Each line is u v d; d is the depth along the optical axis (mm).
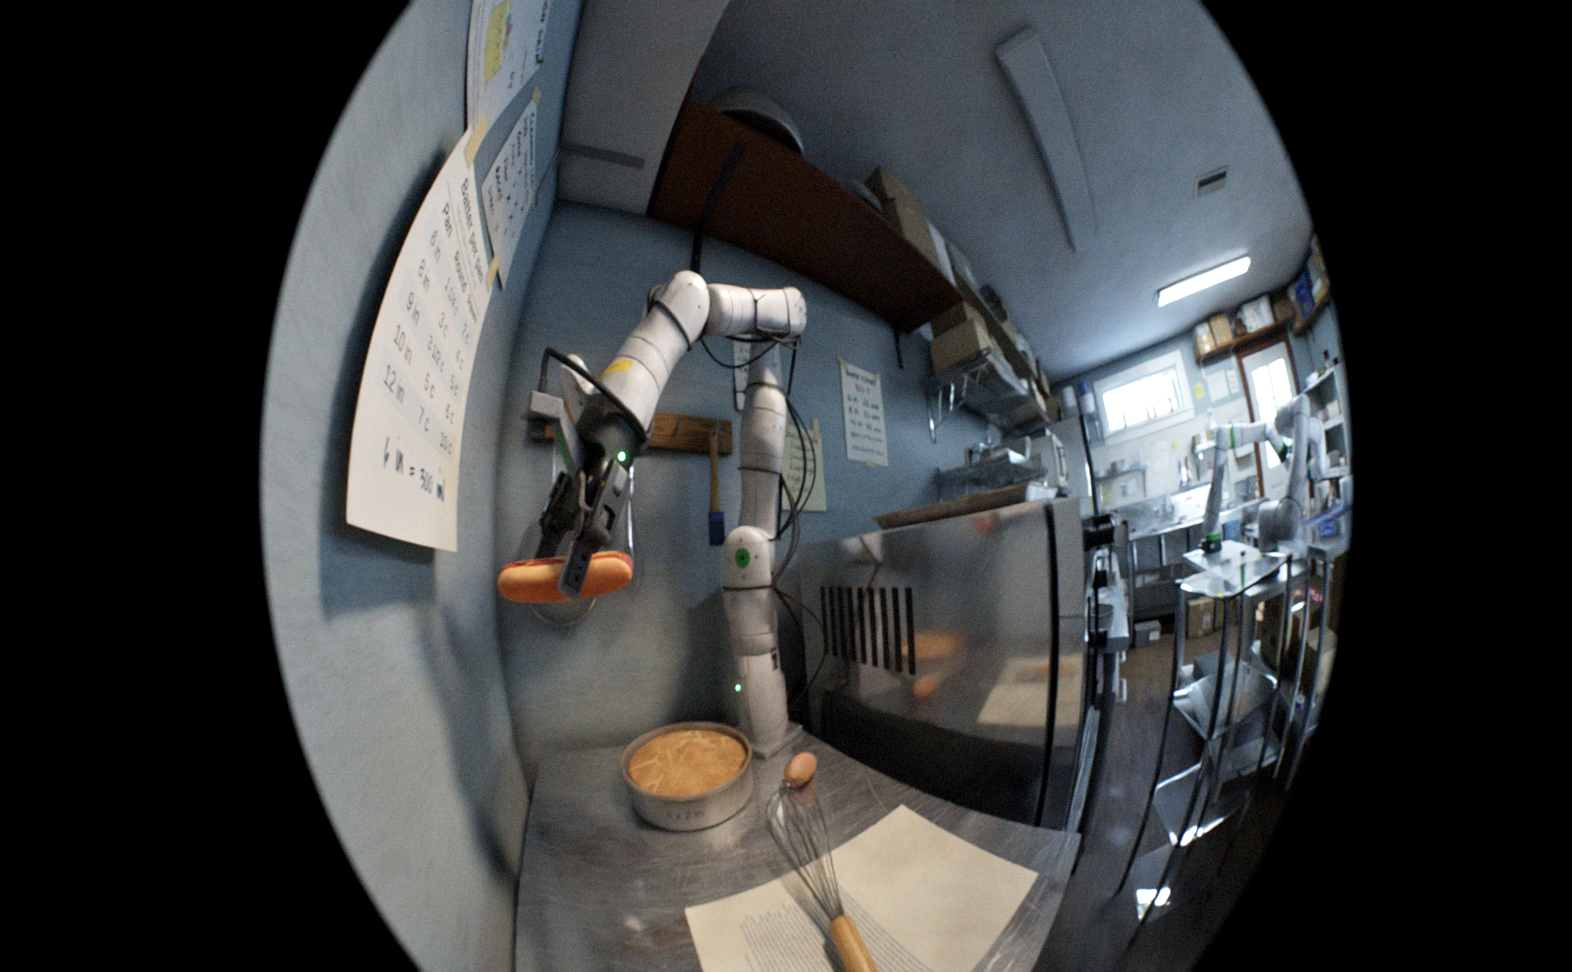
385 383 74
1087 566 313
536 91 201
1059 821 228
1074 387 2813
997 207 1144
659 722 558
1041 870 150
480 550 341
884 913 176
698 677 631
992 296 1462
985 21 422
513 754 327
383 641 74
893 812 317
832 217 802
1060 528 302
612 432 279
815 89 743
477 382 309
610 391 273
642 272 677
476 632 289
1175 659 426
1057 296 1666
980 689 371
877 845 267
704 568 685
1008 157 885
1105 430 2495
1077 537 283
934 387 1366
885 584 529
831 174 1075
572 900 137
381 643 71
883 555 536
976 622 389
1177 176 459
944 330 1331
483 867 101
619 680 527
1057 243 1248
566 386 286
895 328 1322
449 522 191
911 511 555
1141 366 2062
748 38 557
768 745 499
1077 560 281
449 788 109
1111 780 805
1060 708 272
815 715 668
